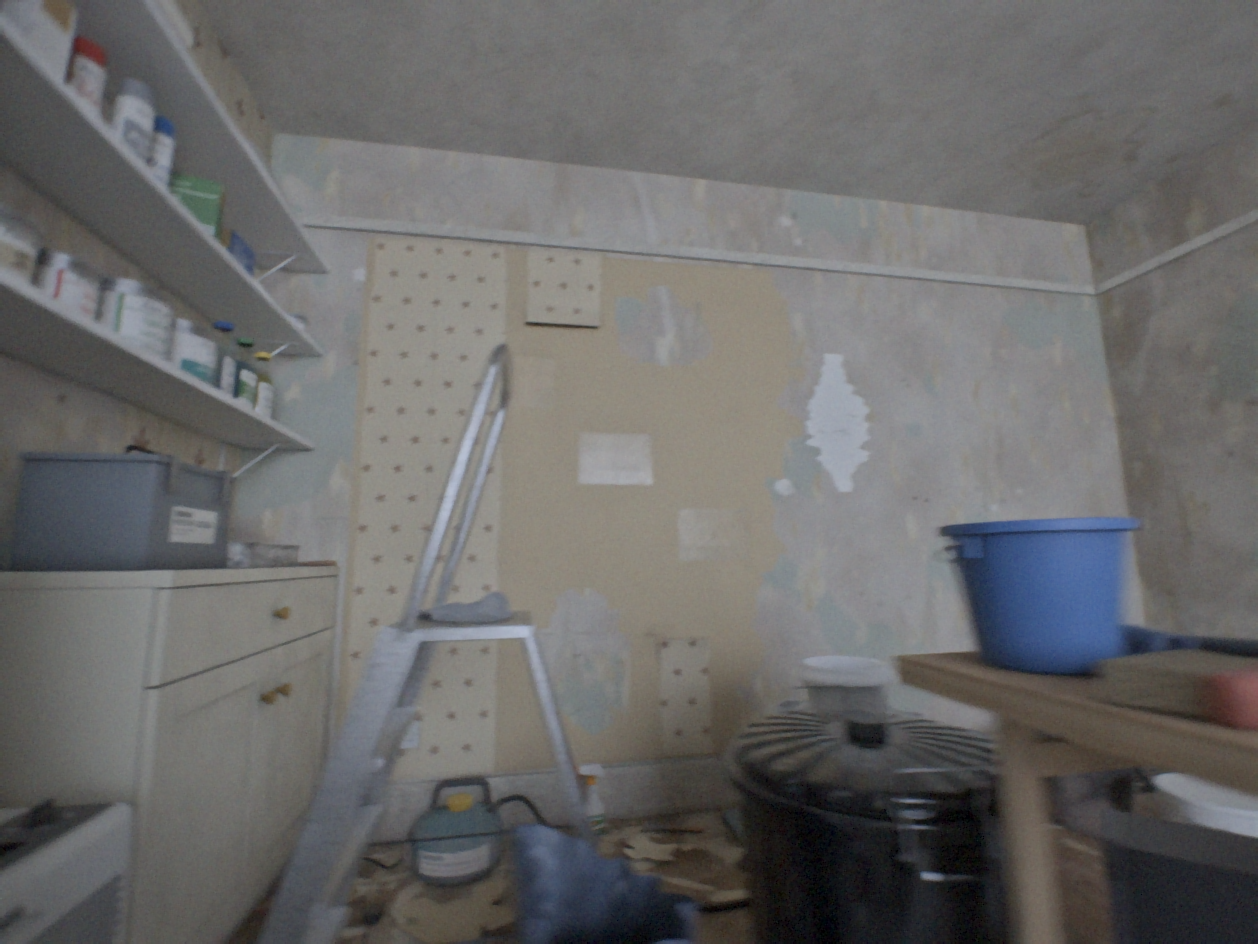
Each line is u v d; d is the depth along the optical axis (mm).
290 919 799
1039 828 663
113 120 1111
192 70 1194
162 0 1078
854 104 2017
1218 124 2110
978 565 750
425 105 1997
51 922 640
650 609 2085
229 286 1486
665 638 2078
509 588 2005
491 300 2158
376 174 2155
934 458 2408
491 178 2239
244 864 1268
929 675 778
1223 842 990
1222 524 2199
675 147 2224
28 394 1083
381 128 2100
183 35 1150
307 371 1996
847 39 1759
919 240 2575
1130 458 2550
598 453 2141
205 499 1210
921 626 2274
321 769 1757
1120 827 1061
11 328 917
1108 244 2659
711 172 2372
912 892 732
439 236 2149
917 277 2515
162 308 1185
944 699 2243
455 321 2120
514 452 2084
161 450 1492
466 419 2070
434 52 1786
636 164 2318
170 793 1009
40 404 1111
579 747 1964
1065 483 2512
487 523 2026
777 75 1892
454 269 2151
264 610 1360
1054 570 687
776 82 1920
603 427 2161
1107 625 682
